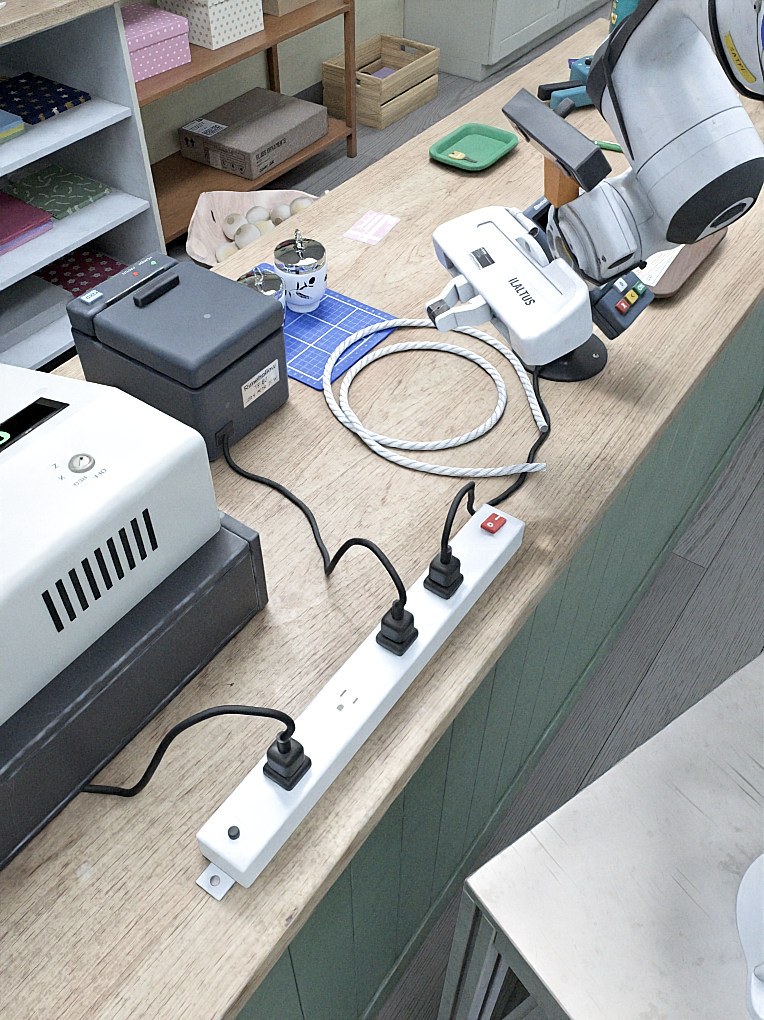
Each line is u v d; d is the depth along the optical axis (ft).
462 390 3.516
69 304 3.128
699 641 6.346
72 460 2.201
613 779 2.462
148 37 8.384
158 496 2.237
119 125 7.819
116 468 2.196
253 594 2.667
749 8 1.624
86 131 7.332
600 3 15.290
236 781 2.387
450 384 3.541
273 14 9.802
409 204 4.523
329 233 4.323
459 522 3.035
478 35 12.654
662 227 2.556
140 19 8.585
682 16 2.012
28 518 2.080
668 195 2.394
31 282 8.478
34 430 2.312
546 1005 2.183
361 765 2.422
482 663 2.652
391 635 2.481
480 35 12.637
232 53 9.047
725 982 2.113
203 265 8.356
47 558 2.014
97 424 2.306
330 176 11.059
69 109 7.566
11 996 2.027
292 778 2.226
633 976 2.120
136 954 2.090
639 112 2.365
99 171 8.385
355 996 4.010
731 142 2.299
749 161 2.307
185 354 2.912
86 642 2.250
